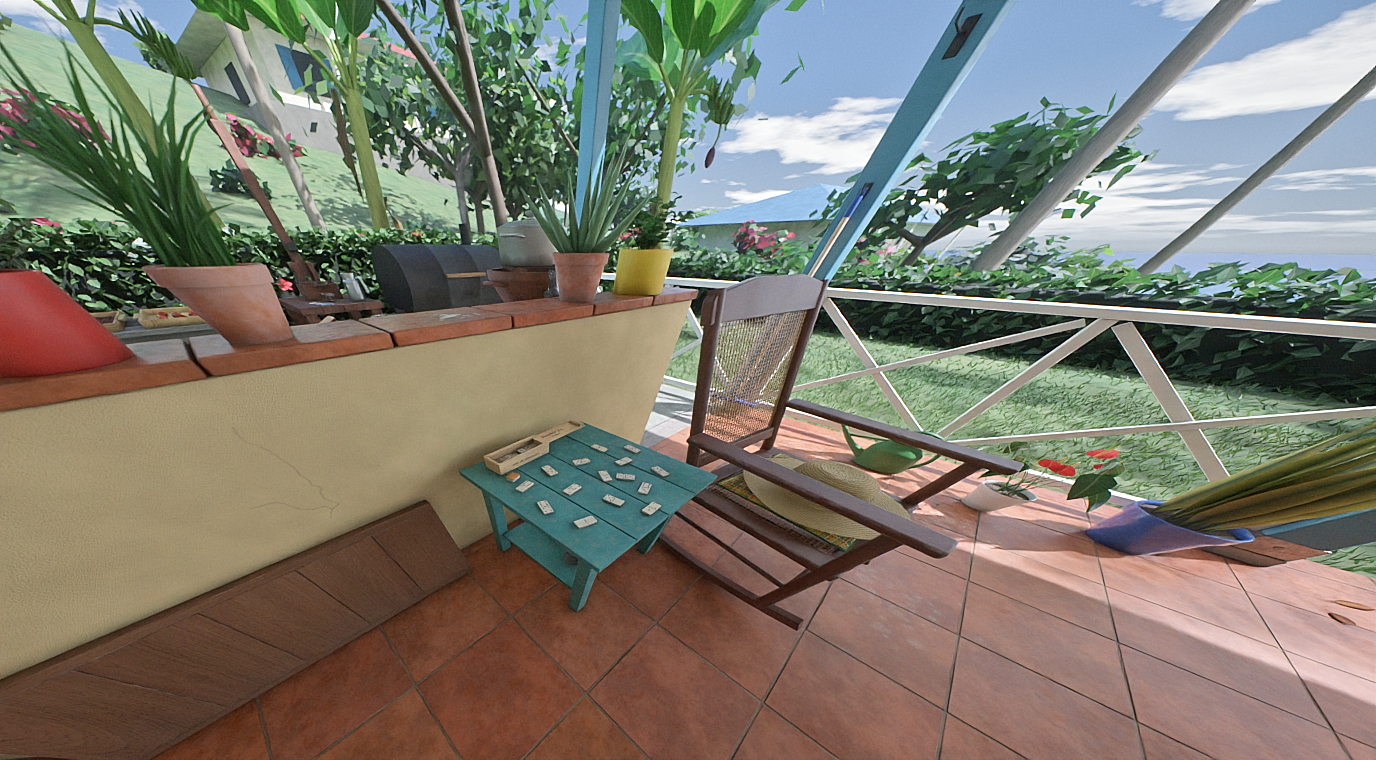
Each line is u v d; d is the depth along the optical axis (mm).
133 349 457
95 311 2036
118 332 1497
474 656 912
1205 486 1085
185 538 571
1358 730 777
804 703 820
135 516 503
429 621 996
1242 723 788
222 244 415
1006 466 733
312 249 2620
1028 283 3198
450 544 1015
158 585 595
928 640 952
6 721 538
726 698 829
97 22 2470
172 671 667
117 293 2061
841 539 769
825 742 756
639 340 1068
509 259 1021
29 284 337
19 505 416
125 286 2062
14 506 413
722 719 792
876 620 1002
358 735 765
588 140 1863
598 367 1021
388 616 989
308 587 774
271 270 2414
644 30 2928
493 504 946
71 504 447
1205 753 741
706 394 788
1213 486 1068
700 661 902
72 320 368
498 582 1111
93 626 570
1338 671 885
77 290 1963
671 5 2859
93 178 331
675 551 1189
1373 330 863
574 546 638
